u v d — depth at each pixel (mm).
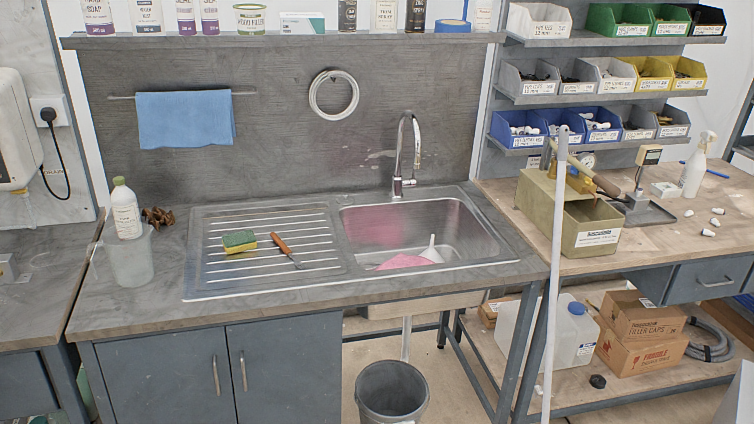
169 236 1652
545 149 1821
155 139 1636
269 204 1848
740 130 2309
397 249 1987
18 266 1488
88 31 1434
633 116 2086
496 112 1950
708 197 2039
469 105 1919
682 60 2020
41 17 1398
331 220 1782
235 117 1728
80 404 1420
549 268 1620
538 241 1713
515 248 1672
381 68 1769
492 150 2040
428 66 1807
